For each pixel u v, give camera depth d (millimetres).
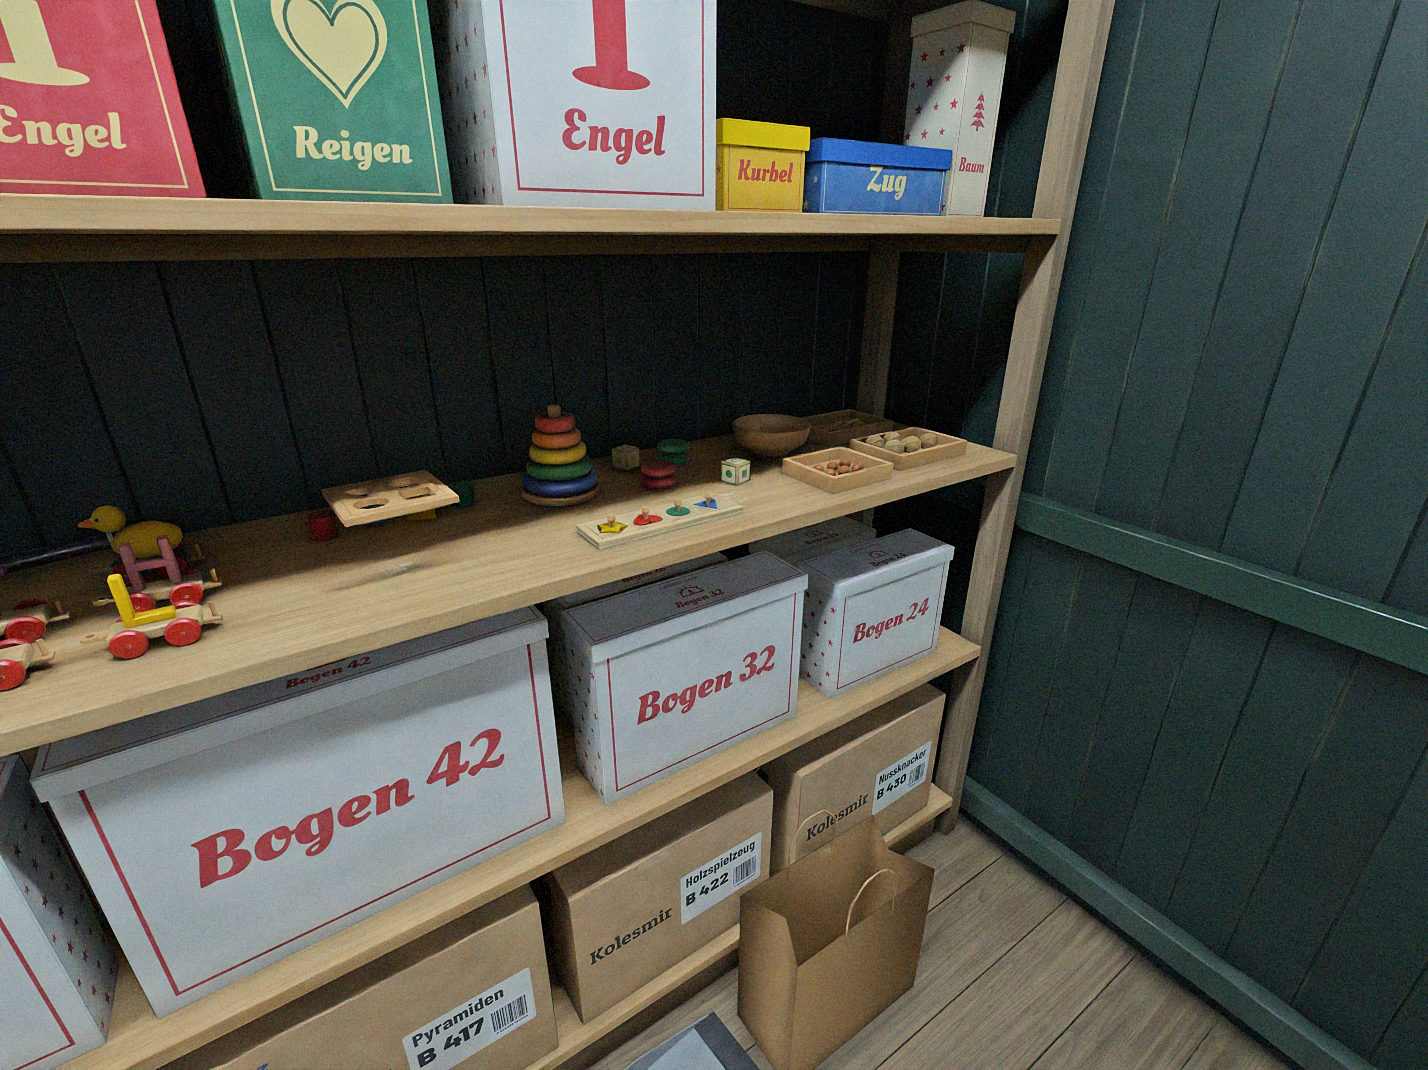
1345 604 896
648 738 979
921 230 893
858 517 1570
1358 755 950
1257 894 1100
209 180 816
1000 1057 1139
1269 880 1081
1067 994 1234
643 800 986
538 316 1089
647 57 667
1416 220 793
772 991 1100
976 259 1267
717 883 1159
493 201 665
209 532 885
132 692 573
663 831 1083
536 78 623
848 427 1324
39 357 785
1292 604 945
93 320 800
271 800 702
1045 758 1381
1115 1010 1208
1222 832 1124
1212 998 1201
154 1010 704
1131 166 1023
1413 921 939
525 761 874
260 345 897
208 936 711
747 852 1181
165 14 751
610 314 1155
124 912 656
